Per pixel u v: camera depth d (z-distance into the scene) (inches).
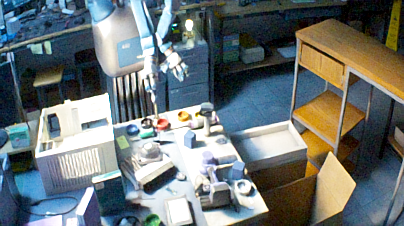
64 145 70.07
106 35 72.60
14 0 118.08
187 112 78.19
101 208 55.94
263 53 152.35
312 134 108.59
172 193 60.49
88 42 145.59
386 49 85.22
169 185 62.18
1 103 59.79
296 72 97.14
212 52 127.59
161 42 75.82
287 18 143.74
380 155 113.07
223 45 149.37
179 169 65.33
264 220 78.78
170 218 54.91
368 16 187.26
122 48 74.76
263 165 80.13
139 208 58.06
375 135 123.81
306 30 93.57
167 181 62.97
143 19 63.99
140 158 64.60
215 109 141.10
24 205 57.72
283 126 88.97
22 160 67.60
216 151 69.10
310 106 103.87
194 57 127.00
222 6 138.72
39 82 113.99
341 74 82.97
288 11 142.49
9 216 51.11
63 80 125.47
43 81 114.35
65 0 122.20
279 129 89.04
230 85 155.26
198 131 74.26
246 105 142.65
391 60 79.98
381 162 111.74
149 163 65.80
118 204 56.94
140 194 57.93
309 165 109.55
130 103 82.71
